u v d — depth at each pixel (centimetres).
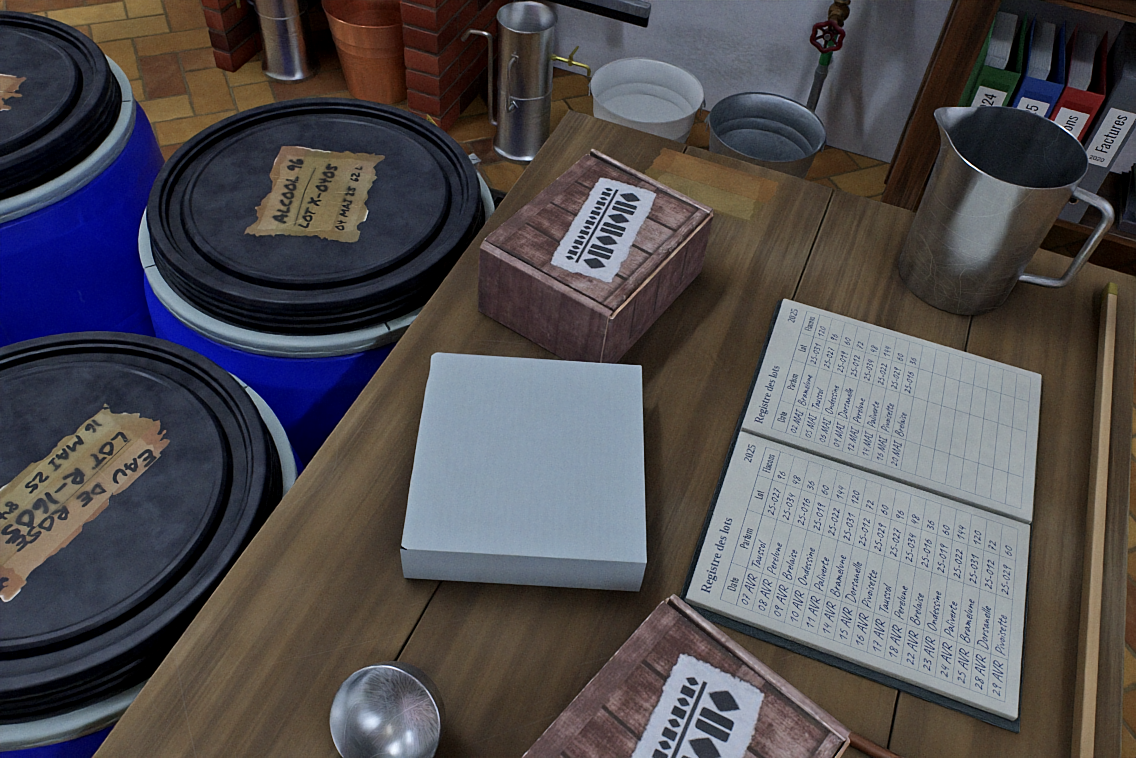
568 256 96.3
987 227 97.9
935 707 77.9
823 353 100.4
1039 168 104.1
